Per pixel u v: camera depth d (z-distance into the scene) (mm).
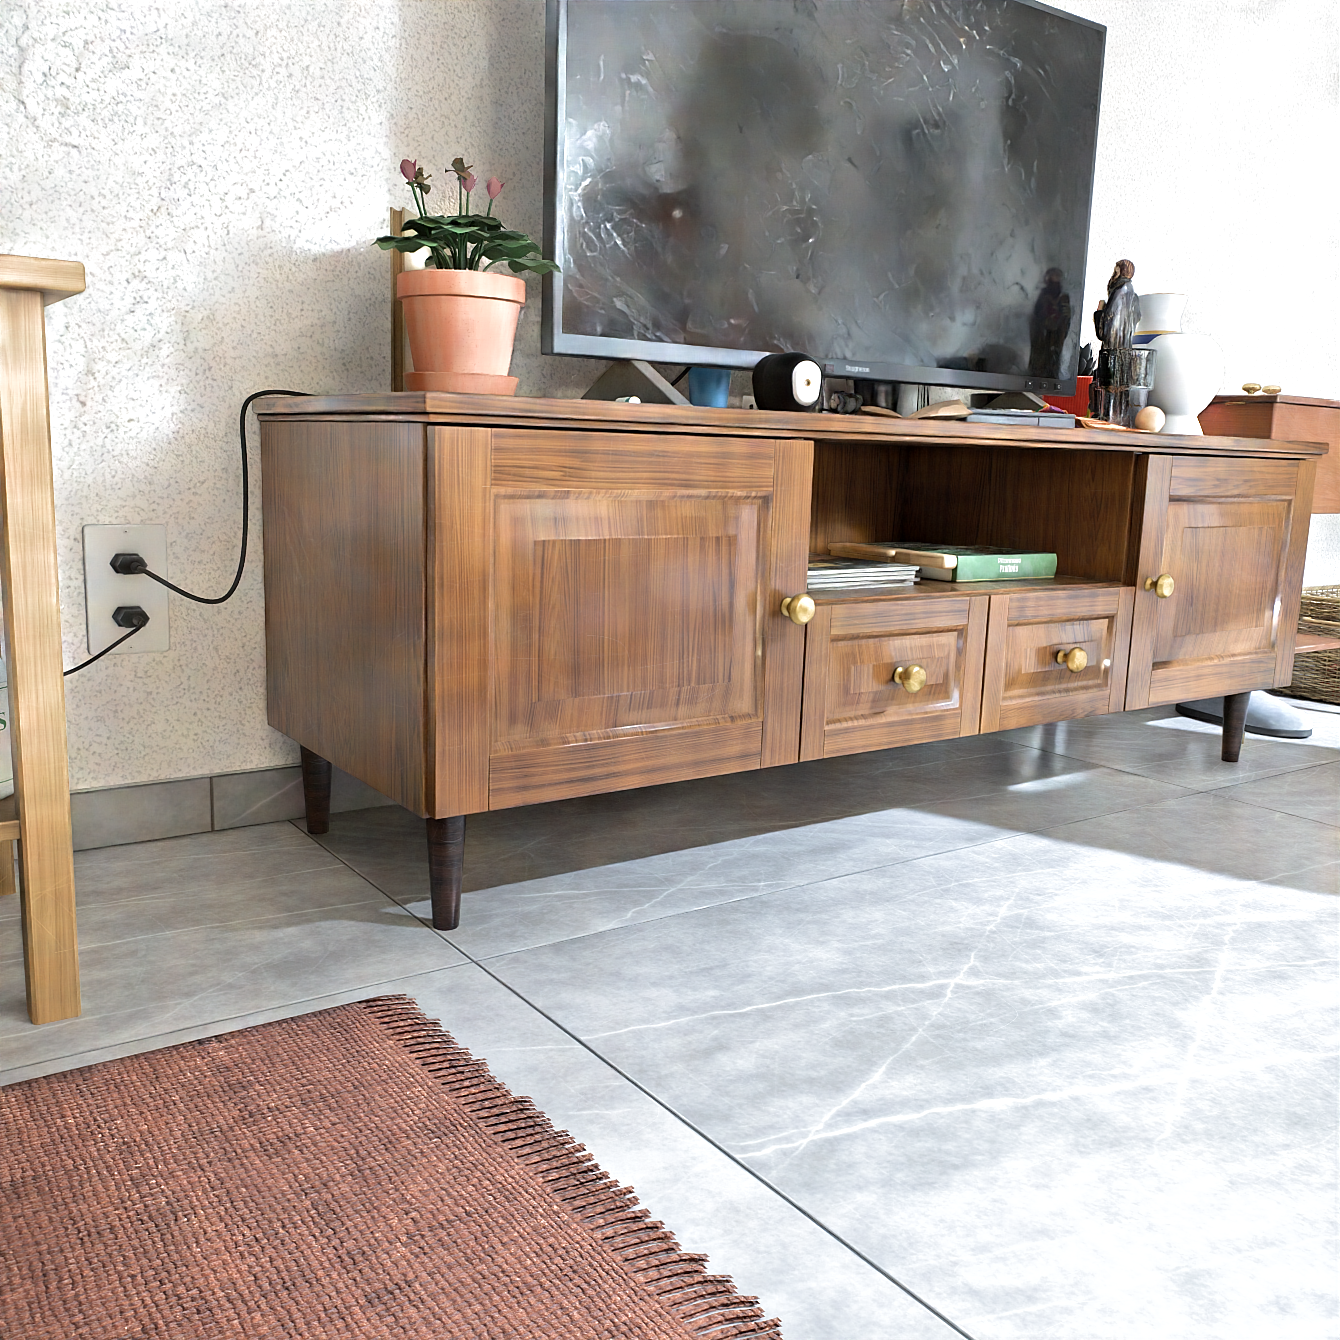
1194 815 1736
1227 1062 1019
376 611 1221
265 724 1546
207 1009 1054
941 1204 813
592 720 1245
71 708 1413
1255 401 2119
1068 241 1919
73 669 1333
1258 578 1910
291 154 1456
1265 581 1923
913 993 1131
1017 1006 1111
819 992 1126
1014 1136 897
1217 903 1389
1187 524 1780
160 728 1473
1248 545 1879
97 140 1338
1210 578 1834
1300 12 2569
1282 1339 697
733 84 1520
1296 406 2133
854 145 1645
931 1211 805
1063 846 1577
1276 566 1946
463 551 1126
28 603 963
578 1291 712
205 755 1509
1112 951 1243
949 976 1170
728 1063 991
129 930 1215
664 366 1803
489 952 1191
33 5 1285
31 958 1007
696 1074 971
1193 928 1312
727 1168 846
